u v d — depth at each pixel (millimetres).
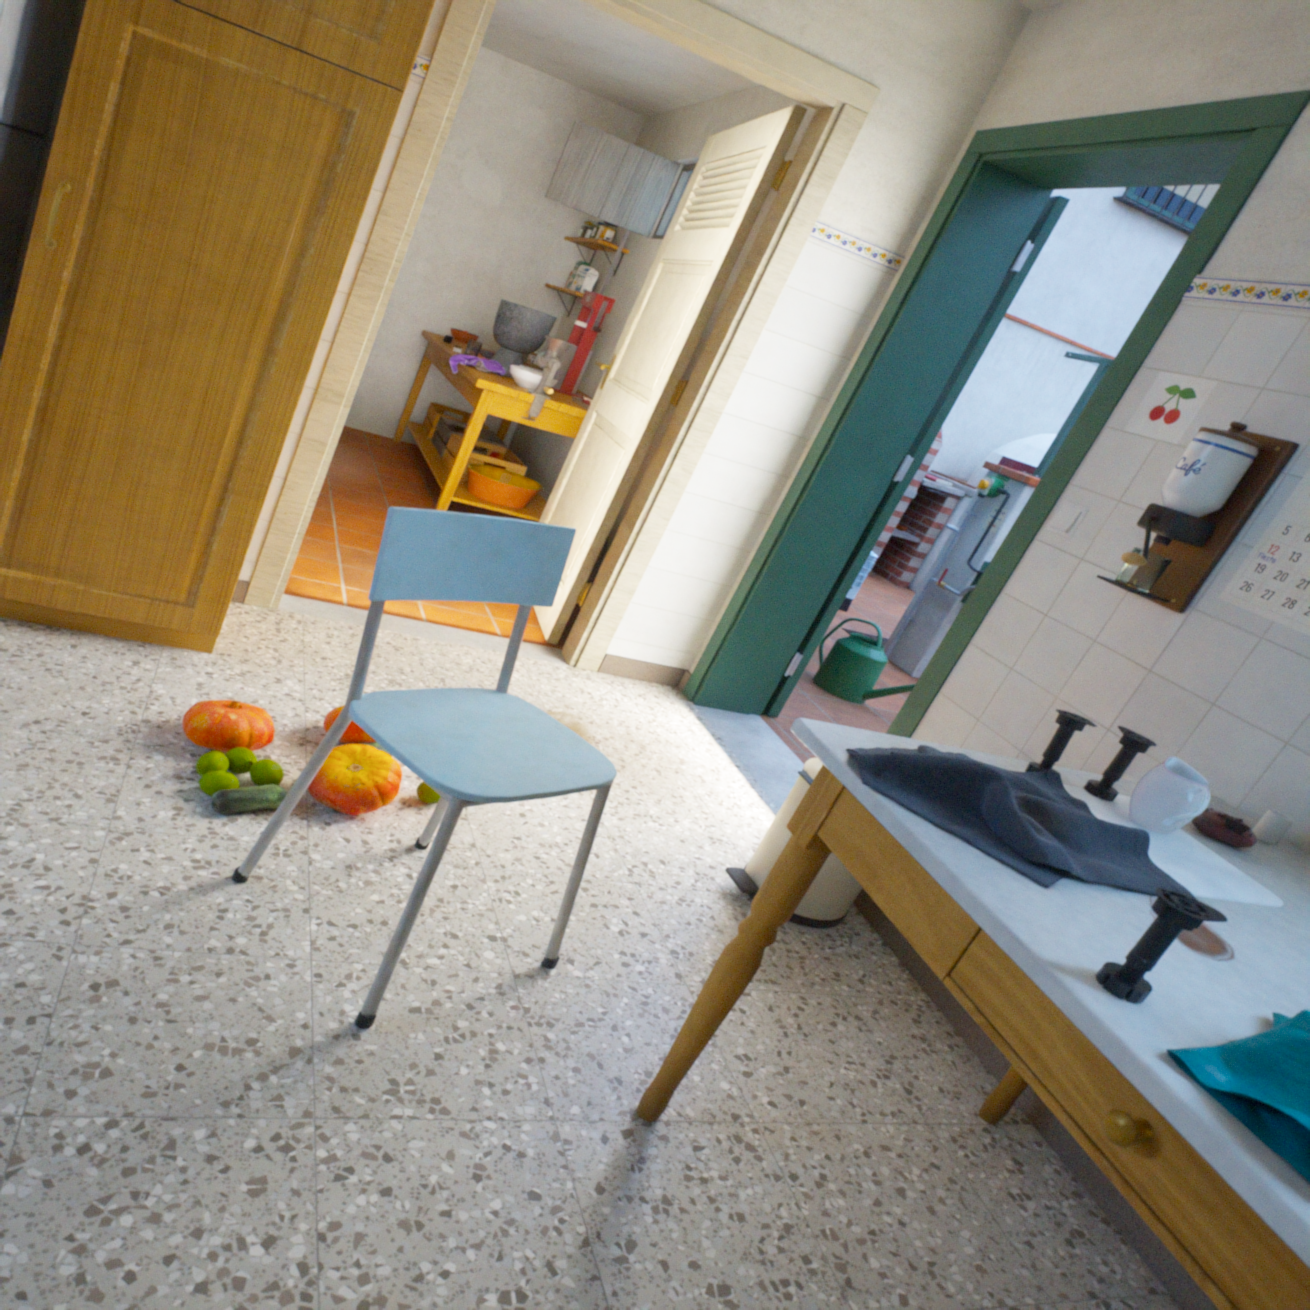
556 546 1793
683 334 3220
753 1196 1469
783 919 1403
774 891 1391
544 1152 1423
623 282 5414
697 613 3424
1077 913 1048
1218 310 1985
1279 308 1864
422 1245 1229
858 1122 1693
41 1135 1206
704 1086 1656
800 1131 1628
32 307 2095
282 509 2889
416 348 6164
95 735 2064
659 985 1875
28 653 2296
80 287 2105
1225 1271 762
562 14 4413
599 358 5409
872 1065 1853
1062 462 2229
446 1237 1250
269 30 1989
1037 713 2100
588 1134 1480
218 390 2263
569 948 1895
